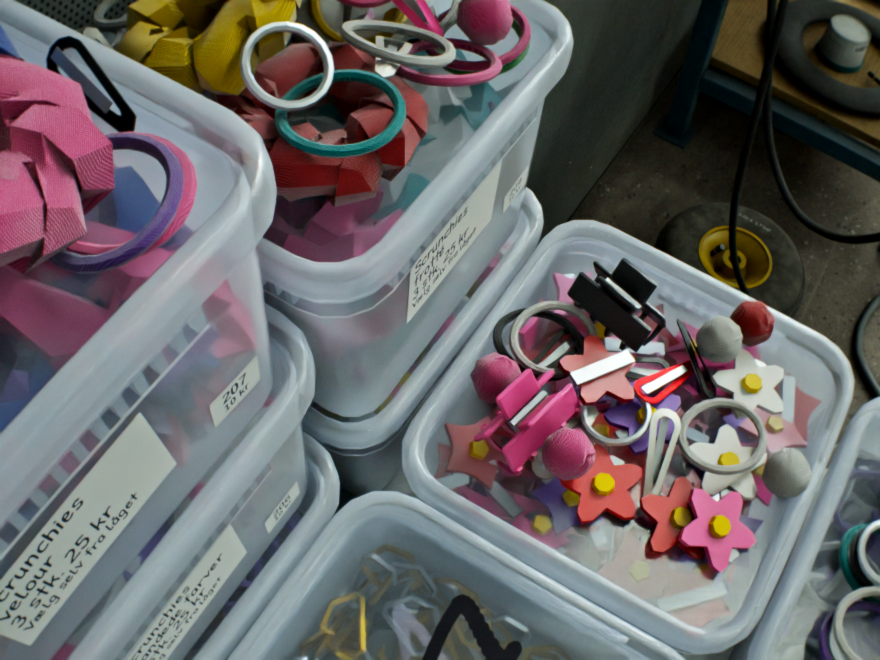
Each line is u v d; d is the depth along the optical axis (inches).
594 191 64.86
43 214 7.50
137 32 13.52
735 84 61.77
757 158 67.45
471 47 14.95
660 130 68.23
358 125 12.91
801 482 16.20
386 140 12.67
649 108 68.40
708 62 61.94
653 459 16.82
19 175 7.42
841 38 60.05
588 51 46.79
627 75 56.95
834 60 61.59
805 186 66.13
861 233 63.87
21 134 7.73
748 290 52.95
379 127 12.90
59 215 7.63
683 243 54.60
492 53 14.71
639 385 17.62
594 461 16.93
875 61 63.10
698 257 54.22
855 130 59.09
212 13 14.35
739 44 62.98
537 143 47.07
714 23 57.92
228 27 12.56
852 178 66.88
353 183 12.84
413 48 14.63
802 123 59.98
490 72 14.02
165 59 12.62
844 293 60.81
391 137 12.71
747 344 18.40
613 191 64.94
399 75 14.17
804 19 63.92
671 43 63.97
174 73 12.63
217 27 12.58
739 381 17.95
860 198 65.78
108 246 8.70
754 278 54.01
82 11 16.10
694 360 18.06
